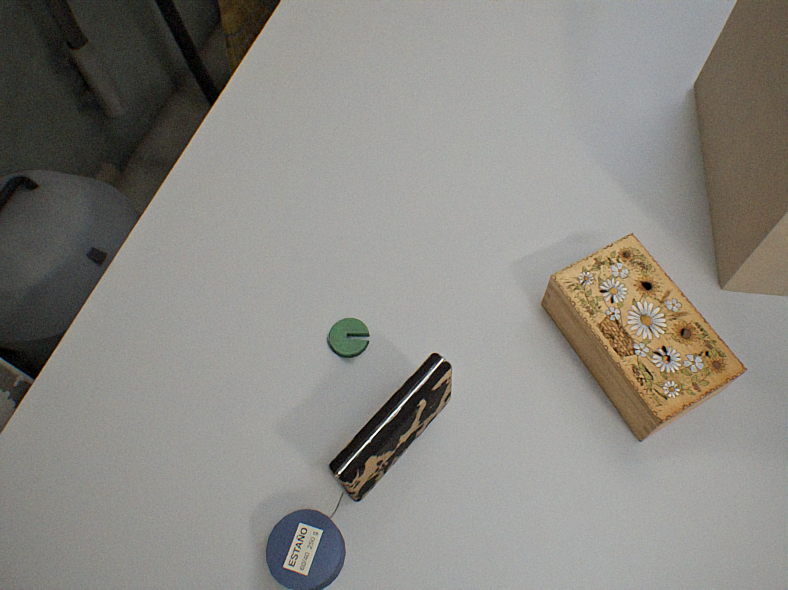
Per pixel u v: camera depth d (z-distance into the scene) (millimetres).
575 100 800
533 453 596
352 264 691
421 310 665
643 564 552
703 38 851
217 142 770
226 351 644
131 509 573
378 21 867
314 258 694
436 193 734
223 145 768
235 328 656
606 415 613
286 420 611
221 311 665
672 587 543
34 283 1074
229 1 1549
